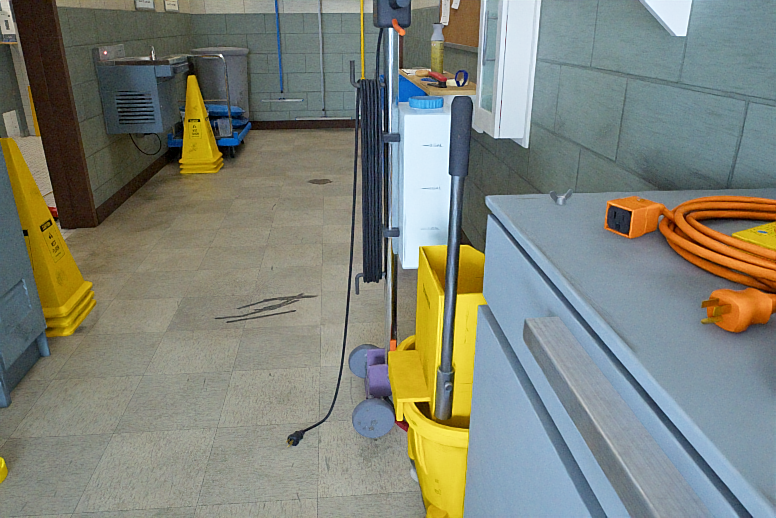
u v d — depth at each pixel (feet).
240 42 20.037
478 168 8.766
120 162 12.621
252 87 20.644
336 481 4.980
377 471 5.092
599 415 1.365
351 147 18.185
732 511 1.027
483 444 2.835
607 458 1.274
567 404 1.492
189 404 5.987
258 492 4.861
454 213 3.050
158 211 12.107
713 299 1.488
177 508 4.694
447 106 4.878
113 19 12.442
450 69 10.508
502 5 6.001
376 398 5.365
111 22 12.321
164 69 11.501
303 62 20.485
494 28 6.969
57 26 9.812
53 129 10.356
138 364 6.687
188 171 15.160
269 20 19.856
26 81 19.818
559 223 2.283
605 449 1.282
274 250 10.024
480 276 4.198
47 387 6.255
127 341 7.170
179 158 16.820
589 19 4.837
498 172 7.713
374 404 5.287
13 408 5.906
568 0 5.243
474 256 4.133
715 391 1.242
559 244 2.068
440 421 3.684
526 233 2.176
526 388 2.199
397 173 5.007
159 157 15.469
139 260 9.615
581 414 1.406
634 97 4.171
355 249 10.060
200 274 9.078
